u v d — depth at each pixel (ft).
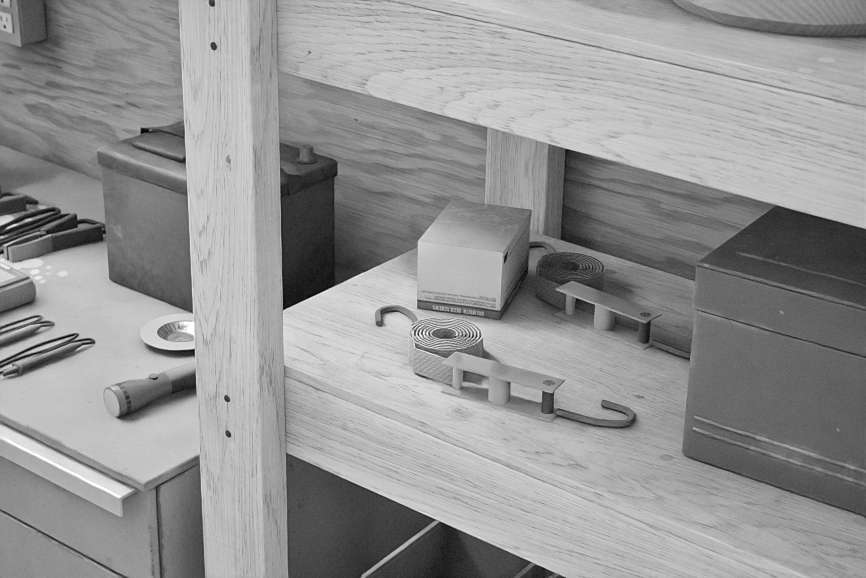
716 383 4.675
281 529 5.549
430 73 4.548
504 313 5.709
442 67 4.514
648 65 4.094
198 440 5.854
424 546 6.296
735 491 4.663
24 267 7.202
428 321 5.424
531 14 4.302
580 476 4.721
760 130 3.954
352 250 7.251
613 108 4.201
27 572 6.288
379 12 4.594
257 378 5.238
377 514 6.753
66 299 6.910
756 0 4.137
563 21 4.244
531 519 4.845
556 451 4.849
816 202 3.920
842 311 4.373
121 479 5.657
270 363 5.261
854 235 4.773
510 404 5.092
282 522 5.542
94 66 7.969
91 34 7.907
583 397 5.158
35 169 8.310
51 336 6.590
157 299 6.926
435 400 5.122
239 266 5.119
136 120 7.899
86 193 8.022
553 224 6.403
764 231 4.788
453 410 5.066
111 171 6.837
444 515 5.074
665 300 5.831
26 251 7.265
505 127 4.441
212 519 5.623
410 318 5.633
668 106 4.095
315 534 6.447
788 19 4.122
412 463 5.091
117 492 5.620
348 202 7.173
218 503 5.573
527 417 5.034
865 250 4.672
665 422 5.021
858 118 3.784
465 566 6.405
